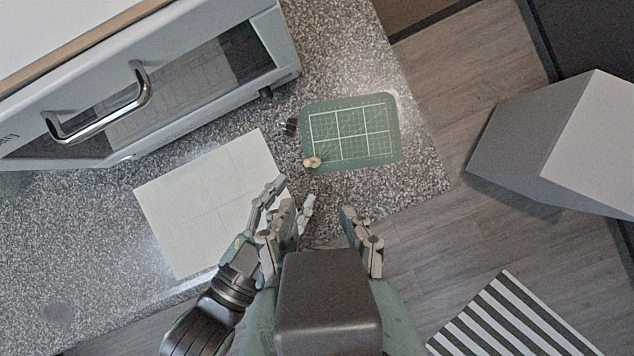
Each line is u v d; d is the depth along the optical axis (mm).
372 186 407
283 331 60
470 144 1249
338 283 73
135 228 452
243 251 271
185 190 436
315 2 391
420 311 1342
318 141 405
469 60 1217
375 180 405
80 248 466
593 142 744
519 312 1286
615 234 1221
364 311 63
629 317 1247
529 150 849
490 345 1320
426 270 1321
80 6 163
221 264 282
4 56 171
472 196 1269
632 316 1245
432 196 400
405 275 1334
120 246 457
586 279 1251
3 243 481
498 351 1318
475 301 1302
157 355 1514
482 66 1214
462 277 1307
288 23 397
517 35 1188
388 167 402
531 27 1180
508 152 950
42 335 490
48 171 458
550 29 1060
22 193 467
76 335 481
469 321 1319
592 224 1227
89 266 467
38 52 168
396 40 1229
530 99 955
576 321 1272
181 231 443
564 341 1281
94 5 162
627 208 750
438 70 1234
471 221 1279
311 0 391
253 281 277
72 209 460
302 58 400
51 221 467
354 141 400
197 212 437
